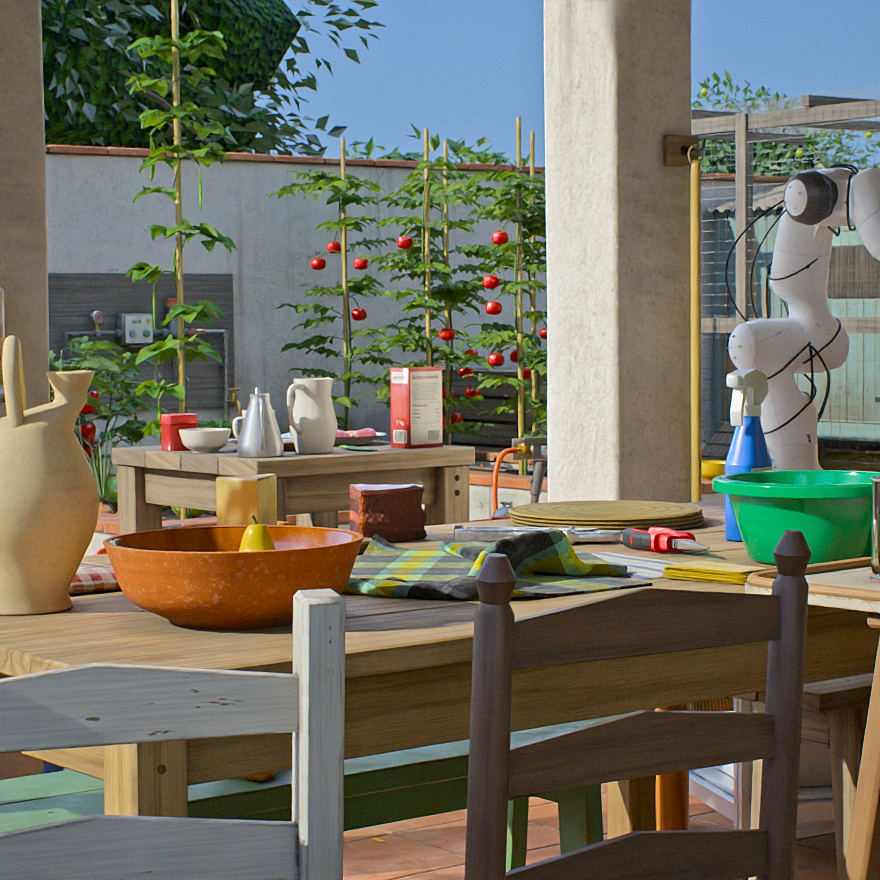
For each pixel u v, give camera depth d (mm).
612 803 3579
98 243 9373
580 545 3066
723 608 1940
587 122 4901
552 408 5041
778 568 1979
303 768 1563
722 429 11464
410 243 9016
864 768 2369
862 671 2658
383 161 10261
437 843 4422
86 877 1533
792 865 2009
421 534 3154
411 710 2232
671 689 2460
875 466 11064
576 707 2372
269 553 2211
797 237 4208
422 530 3168
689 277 4991
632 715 1904
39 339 3983
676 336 4974
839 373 10946
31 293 3969
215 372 9737
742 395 3067
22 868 1519
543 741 1854
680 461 4998
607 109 4847
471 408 10234
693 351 4923
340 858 1579
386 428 10367
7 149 3928
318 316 10098
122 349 8680
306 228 10033
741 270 10075
